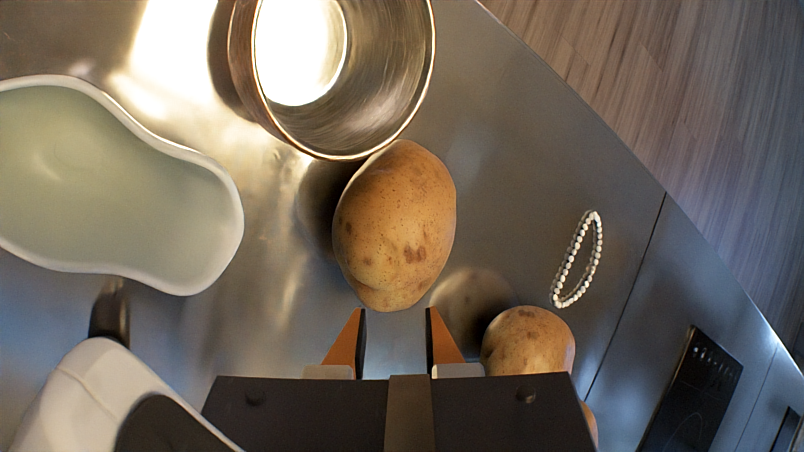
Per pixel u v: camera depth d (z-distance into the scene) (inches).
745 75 82.19
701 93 75.16
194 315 12.59
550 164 16.67
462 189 15.31
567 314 18.93
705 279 24.06
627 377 22.31
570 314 19.02
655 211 20.19
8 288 10.04
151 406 2.49
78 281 10.95
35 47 9.14
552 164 16.72
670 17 67.17
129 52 10.31
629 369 22.21
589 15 59.57
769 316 118.25
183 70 11.02
